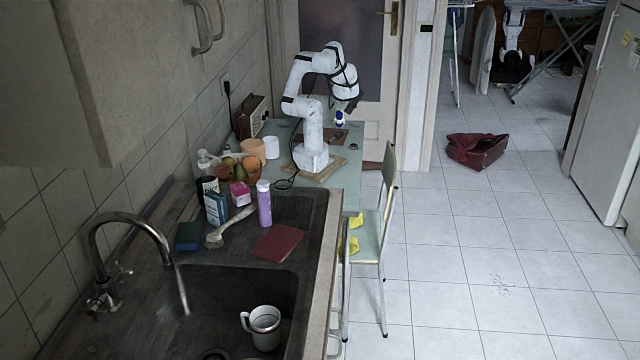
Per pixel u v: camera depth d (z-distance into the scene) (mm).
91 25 584
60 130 623
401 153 3339
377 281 2458
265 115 2306
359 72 3174
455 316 2244
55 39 557
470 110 4339
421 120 3206
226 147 1989
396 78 3149
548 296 2341
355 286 2430
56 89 592
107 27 619
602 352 2052
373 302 2332
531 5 4036
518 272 2492
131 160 1354
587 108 3026
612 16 2666
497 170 3401
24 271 946
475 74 4514
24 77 588
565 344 2092
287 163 1989
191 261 1263
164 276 1233
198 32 942
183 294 1301
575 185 3207
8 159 657
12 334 920
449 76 5150
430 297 2352
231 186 1483
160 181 1548
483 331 2164
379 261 1925
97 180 1188
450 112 4310
